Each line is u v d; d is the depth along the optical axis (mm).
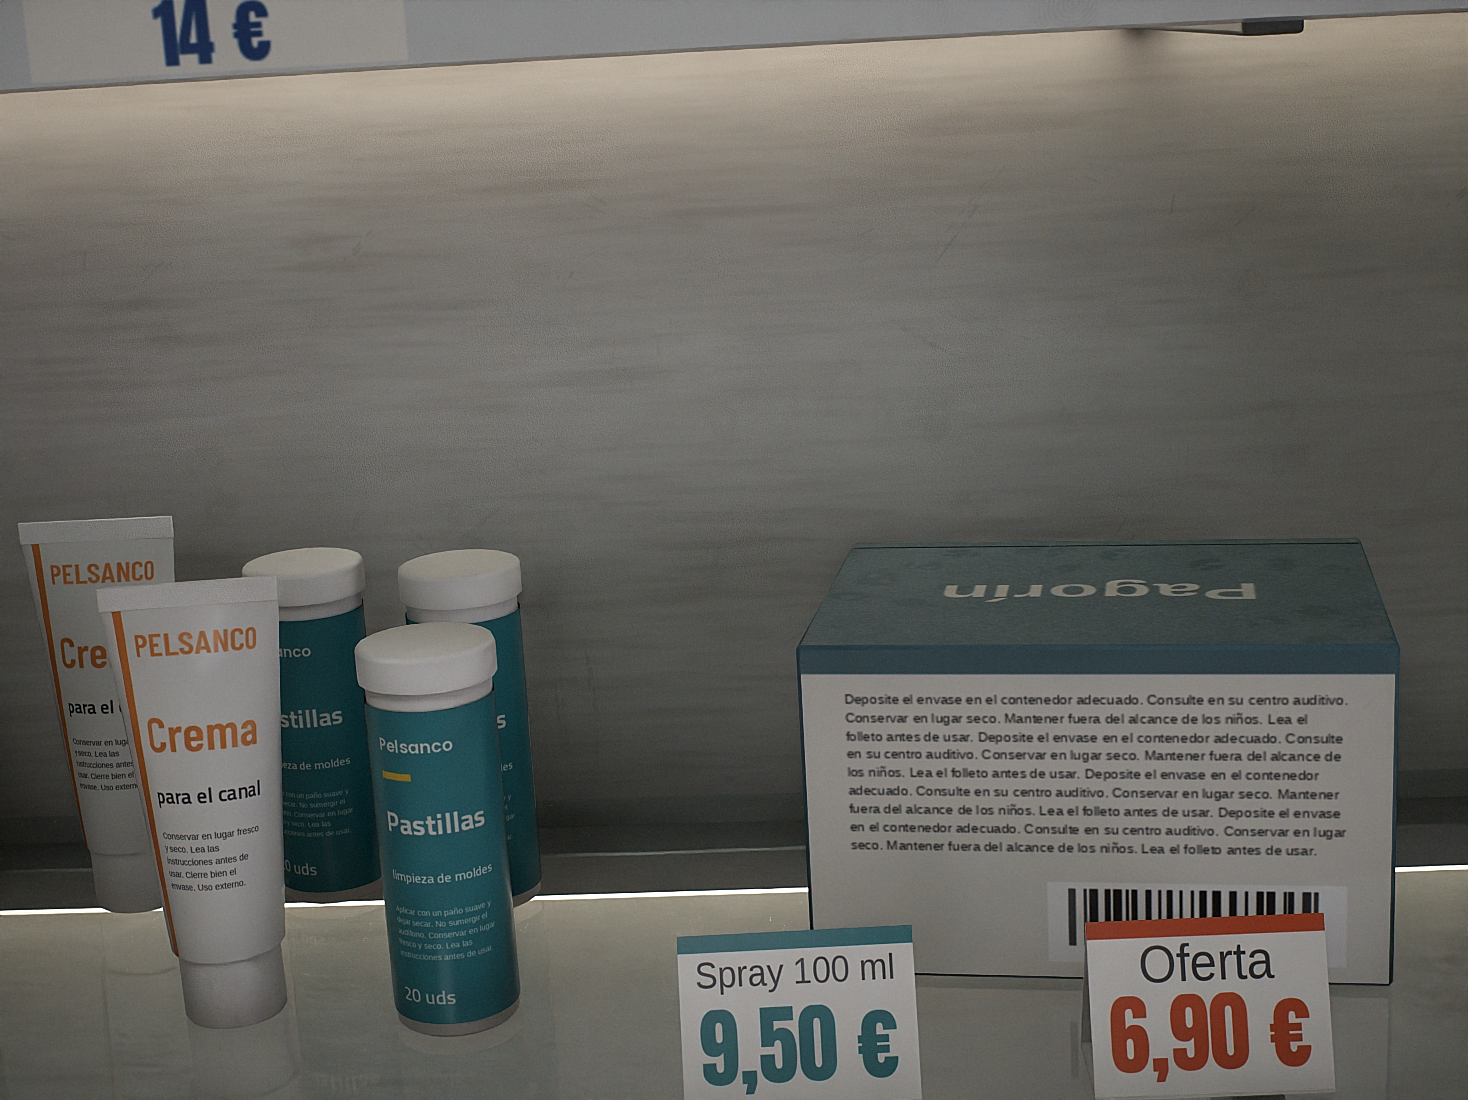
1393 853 516
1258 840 521
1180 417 650
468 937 523
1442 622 660
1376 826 515
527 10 402
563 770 686
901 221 640
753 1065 486
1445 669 663
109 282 657
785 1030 487
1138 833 526
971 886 537
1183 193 634
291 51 406
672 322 651
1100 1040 481
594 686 679
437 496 667
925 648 525
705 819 687
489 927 525
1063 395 650
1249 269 638
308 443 666
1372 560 657
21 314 661
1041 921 536
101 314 659
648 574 670
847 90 632
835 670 530
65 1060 720
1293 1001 480
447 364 657
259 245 652
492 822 523
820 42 400
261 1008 541
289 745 603
